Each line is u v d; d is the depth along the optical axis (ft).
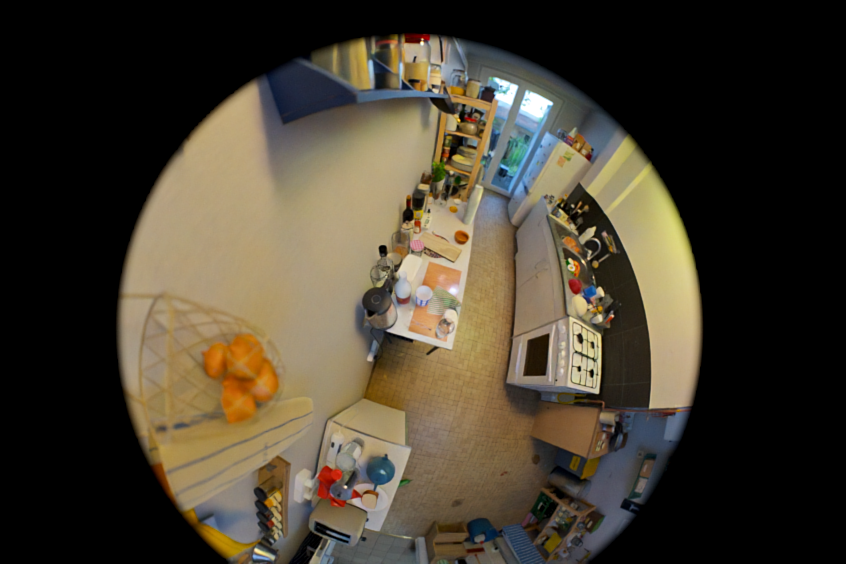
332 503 1.638
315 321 1.499
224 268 0.469
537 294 4.279
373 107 0.691
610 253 2.434
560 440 3.183
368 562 2.740
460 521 3.688
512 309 5.820
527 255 5.158
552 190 4.127
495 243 6.620
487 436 4.677
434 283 3.169
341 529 1.206
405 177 2.372
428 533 3.517
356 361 3.216
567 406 3.511
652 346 1.089
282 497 0.791
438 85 0.603
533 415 4.830
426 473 4.334
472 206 3.060
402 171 2.124
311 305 1.363
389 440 2.290
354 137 0.820
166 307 0.196
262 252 0.679
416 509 3.900
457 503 3.965
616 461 1.794
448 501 4.002
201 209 0.221
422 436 4.679
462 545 2.624
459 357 5.329
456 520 3.712
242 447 0.444
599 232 2.754
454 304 2.859
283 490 0.819
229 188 0.298
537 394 5.020
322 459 1.996
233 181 0.295
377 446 2.147
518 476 4.185
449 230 3.555
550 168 3.282
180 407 0.248
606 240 2.371
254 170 0.360
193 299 0.335
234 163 0.238
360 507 1.766
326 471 1.841
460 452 4.544
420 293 3.056
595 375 2.527
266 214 0.588
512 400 4.991
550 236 3.717
